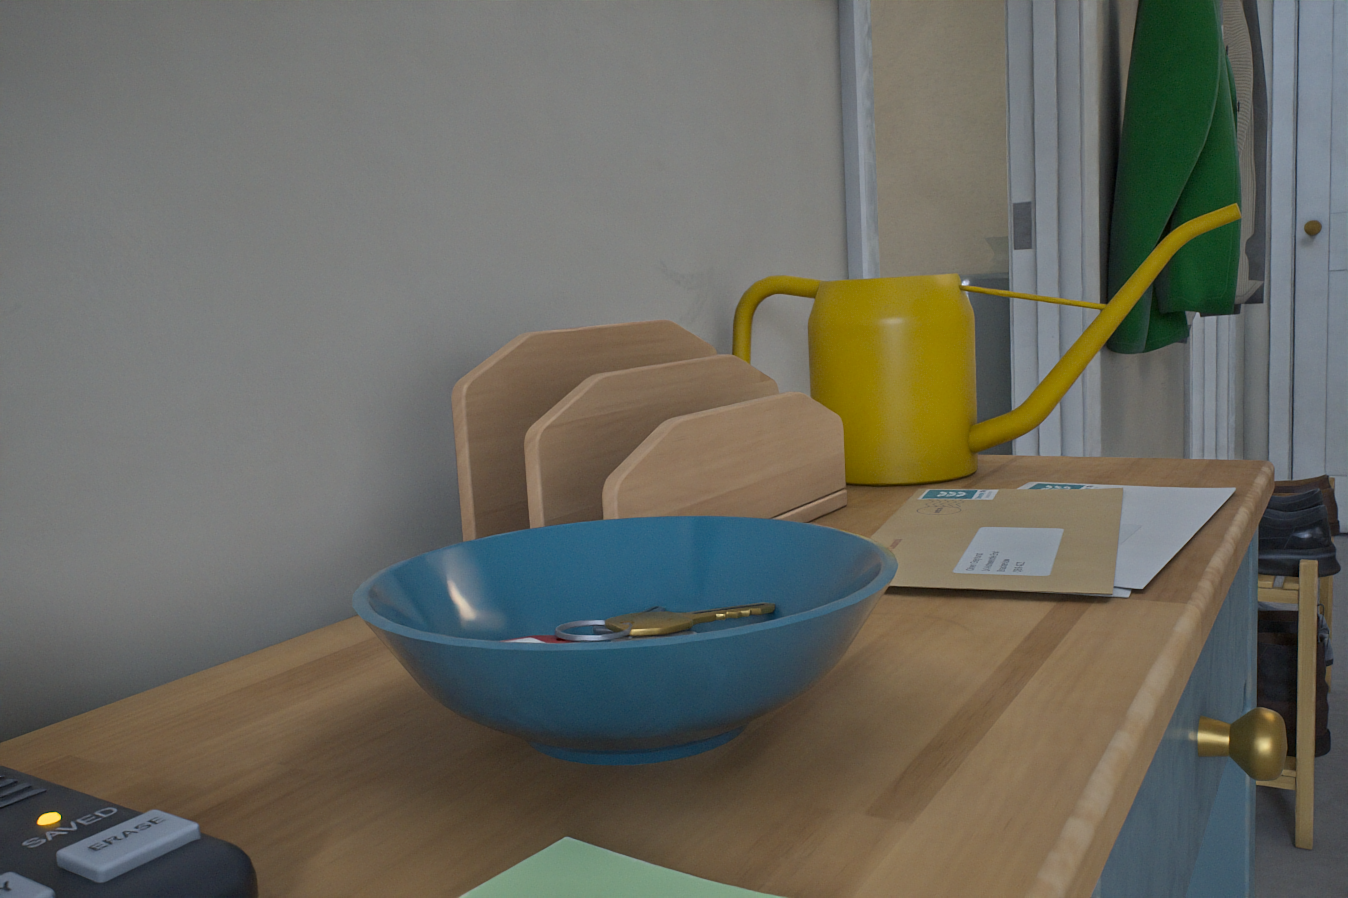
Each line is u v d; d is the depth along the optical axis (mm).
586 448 524
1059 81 1747
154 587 439
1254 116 2343
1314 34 3699
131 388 429
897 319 701
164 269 440
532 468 498
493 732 349
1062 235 1778
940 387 710
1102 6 1869
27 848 239
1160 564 486
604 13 683
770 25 867
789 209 901
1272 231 3825
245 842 286
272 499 485
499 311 607
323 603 510
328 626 477
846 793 293
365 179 525
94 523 418
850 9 968
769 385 666
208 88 455
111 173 421
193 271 450
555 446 506
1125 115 1863
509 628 383
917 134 2775
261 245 478
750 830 276
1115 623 418
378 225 533
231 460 467
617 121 697
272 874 269
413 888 258
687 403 594
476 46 588
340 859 274
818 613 287
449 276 574
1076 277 1776
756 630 276
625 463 490
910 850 262
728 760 318
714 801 293
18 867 231
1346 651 2759
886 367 706
